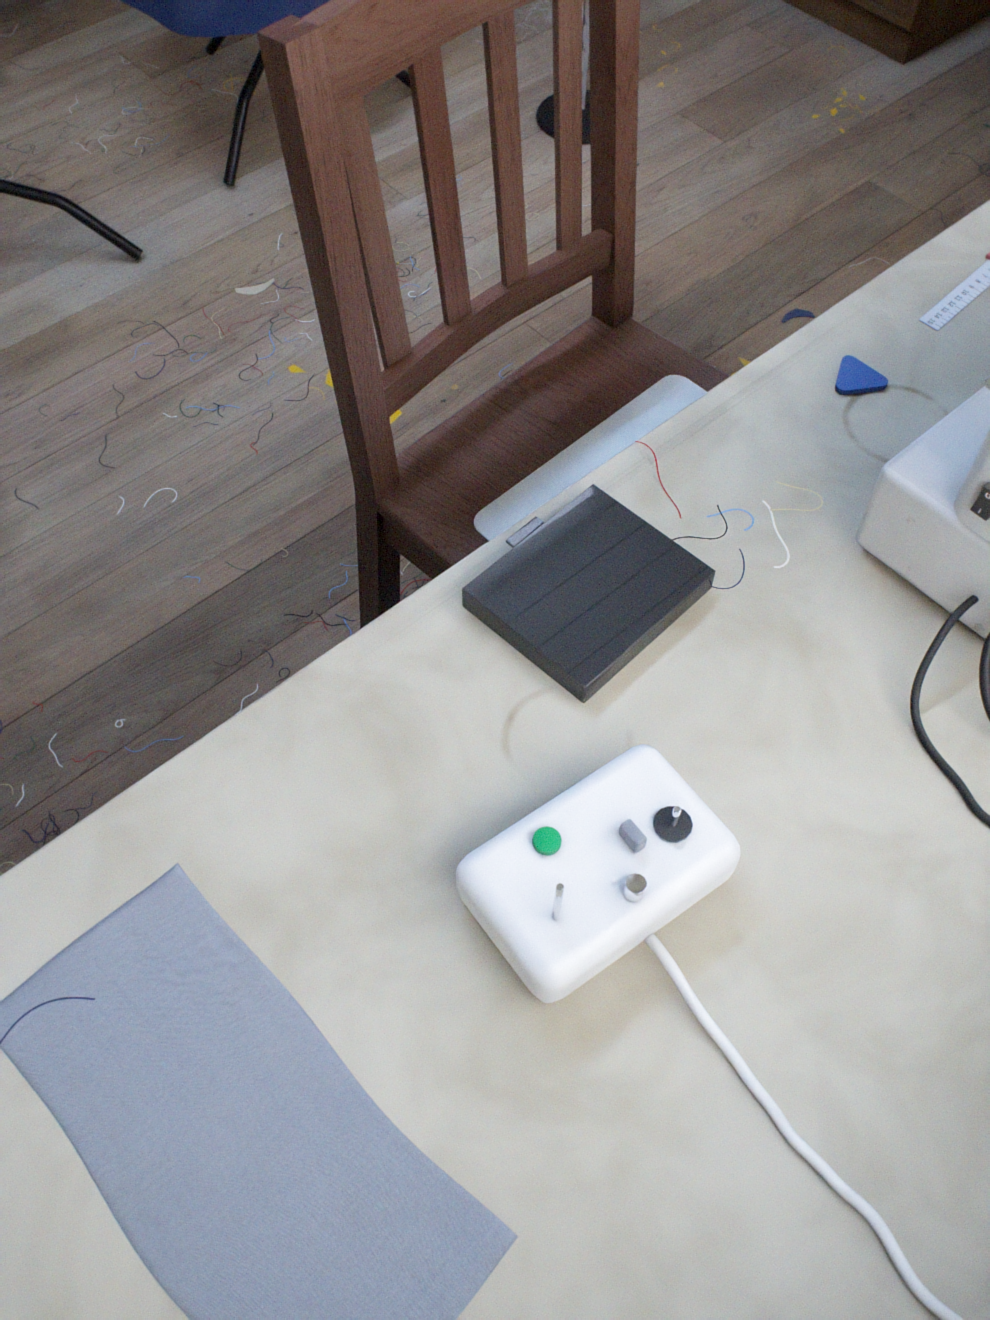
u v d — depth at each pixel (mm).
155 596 1749
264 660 1691
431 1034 649
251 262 2160
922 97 2481
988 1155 618
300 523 1828
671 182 2307
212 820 717
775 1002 661
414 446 1300
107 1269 583
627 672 779
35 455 1898
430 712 760
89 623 1722
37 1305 574
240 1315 573
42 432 1926
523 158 2343
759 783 736
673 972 652
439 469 1282
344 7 922
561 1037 649
